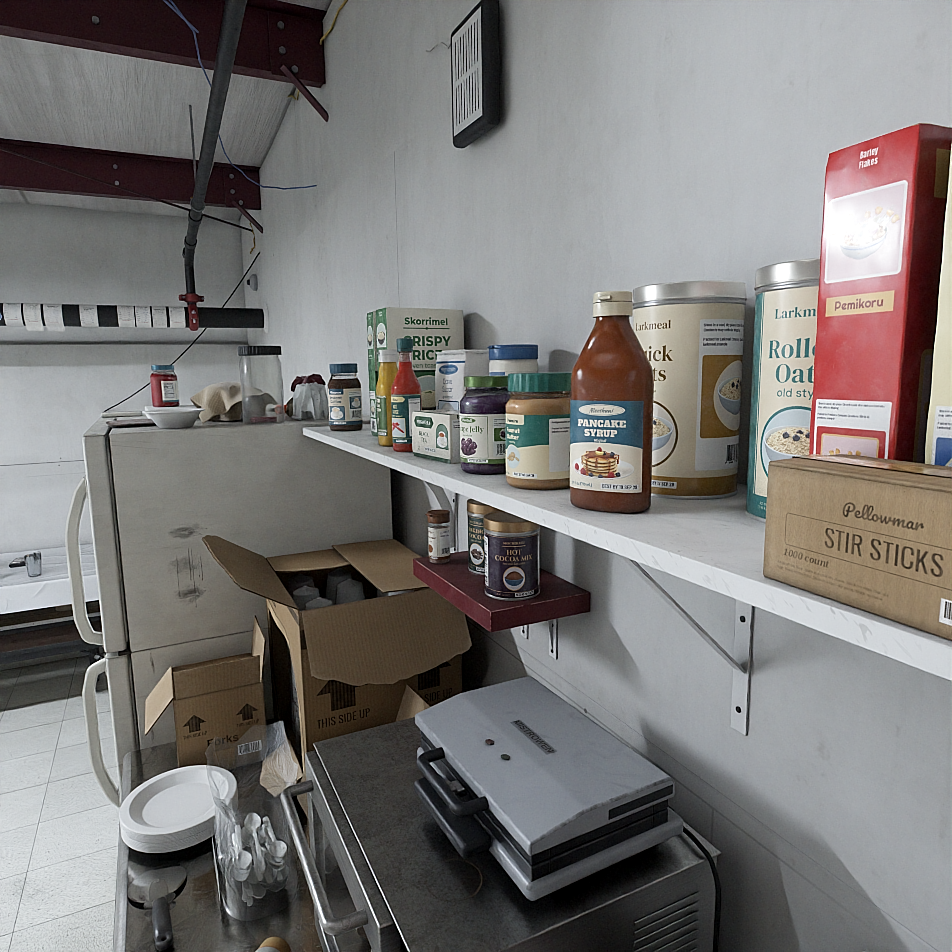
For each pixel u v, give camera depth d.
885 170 0.454
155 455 1.660
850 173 0.477
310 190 2.721
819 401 0.514
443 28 1.507
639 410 0.664
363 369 2.266
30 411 4.104
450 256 1.572
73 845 2.633
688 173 0.886
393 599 1.417
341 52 2.200
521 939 0.697
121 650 1.686
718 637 0.905
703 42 0.846
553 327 1.205
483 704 0.977
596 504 0.693
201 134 3.183
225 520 1.754
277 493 1.804
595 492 0.692
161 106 2.871
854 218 0.477
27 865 2.530
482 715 0.947
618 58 0.991
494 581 1.136
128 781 1.556
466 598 1.160
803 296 0.583
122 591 1.677
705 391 0.732
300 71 2.353
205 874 1.262
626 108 0.984
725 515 0.670
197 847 1.334
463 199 1.487
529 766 0.826
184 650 1.750
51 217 4.082
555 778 0.798
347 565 1.647
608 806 0.756
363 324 2.225
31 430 4.119
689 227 0.892
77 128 3.066
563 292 1.168
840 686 0.746
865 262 0.472
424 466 1.043
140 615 1.693
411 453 1.206
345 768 1.002
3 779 3.073
